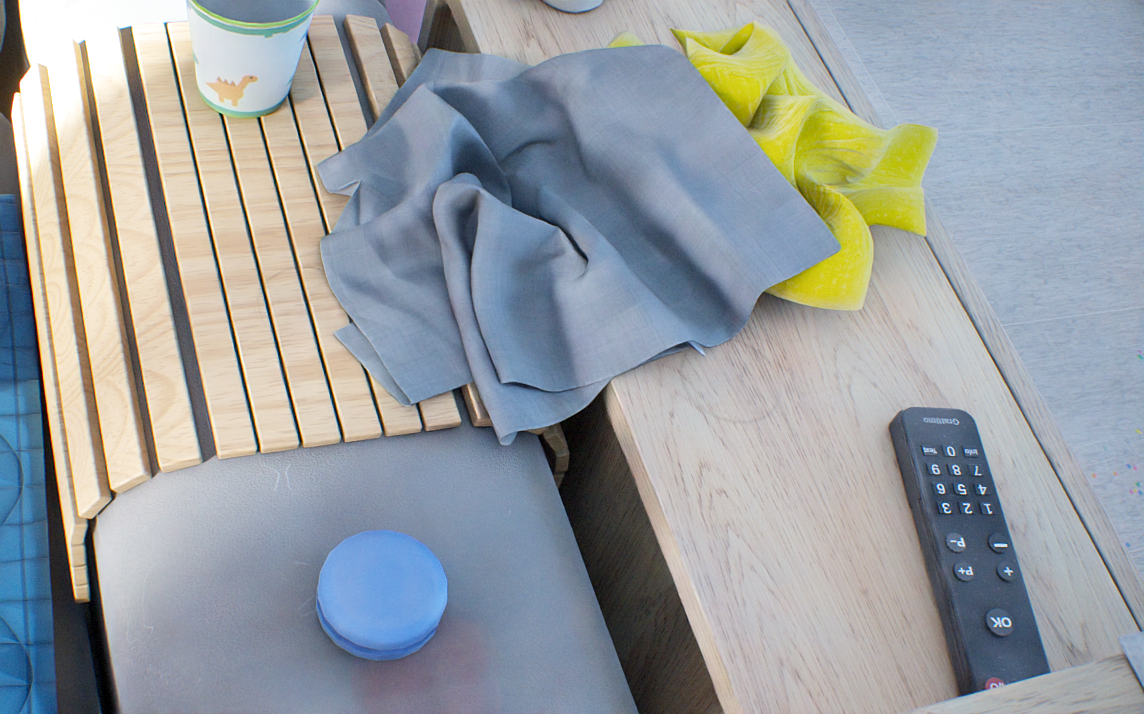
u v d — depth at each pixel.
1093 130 1.888
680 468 0.705
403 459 0.686
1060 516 0.742
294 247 0.739
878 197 0.798
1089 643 0.698
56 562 0.764
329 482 0.669
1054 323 1.644
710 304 0.770
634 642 0.772
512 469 0.703
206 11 0.713
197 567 0.629
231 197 0.748
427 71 0.854
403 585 0.607
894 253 0.832
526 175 0.788
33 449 0.772
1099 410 1.577
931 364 0.786
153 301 0.699
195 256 0.719
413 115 0.784
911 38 1.913
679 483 0.699
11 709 0.678
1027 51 1.962
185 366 0.688
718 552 0.681
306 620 0.624
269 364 0.691
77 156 0.757
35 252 0.758
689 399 0.732
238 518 0.645
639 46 0.813
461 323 0.715
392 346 0.706
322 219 0.761
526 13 0.885
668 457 0.707
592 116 0.788
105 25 0.818
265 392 0.681
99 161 0.763
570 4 0.886
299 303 0.717
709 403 0.733
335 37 0.839
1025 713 0.315
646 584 0.748
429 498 0.677
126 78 0.782
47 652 0.705
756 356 0.760
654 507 0.697
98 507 0.662
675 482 0.699
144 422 0.673
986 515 0.709
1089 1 2.081
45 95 0.796
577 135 0.809
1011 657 0.661
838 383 0.762
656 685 0.751
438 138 0.751
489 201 0.712
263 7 0.785
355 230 0.730
